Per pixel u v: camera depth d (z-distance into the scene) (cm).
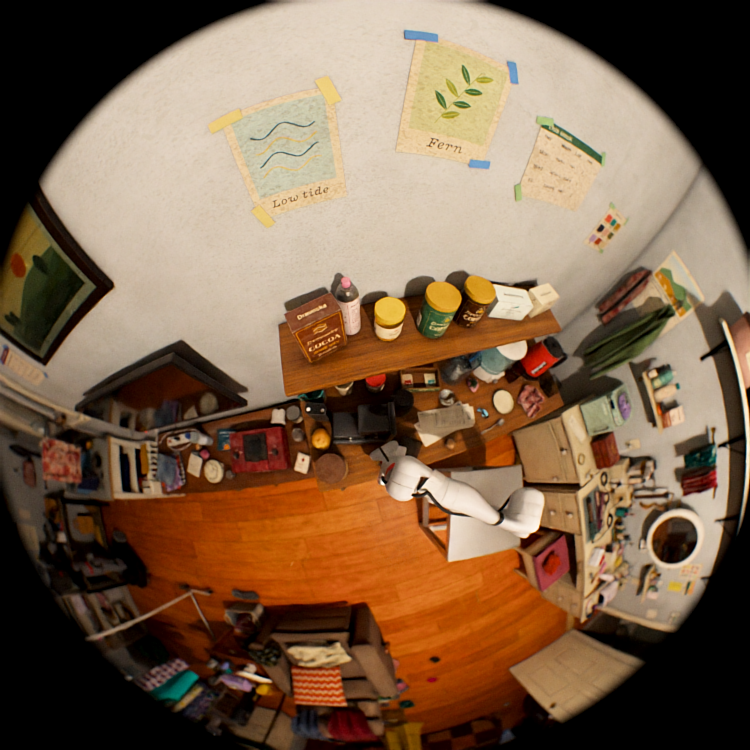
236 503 146.5
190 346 53.2
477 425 92.2
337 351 56.9
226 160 17.7
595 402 92.2
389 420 69.8
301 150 21.0
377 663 59.4
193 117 8.0
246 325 55.4
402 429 91.0
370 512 151.8
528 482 159.8
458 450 88.2
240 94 8.4
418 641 103.1
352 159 24.9
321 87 11.5
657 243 36.2
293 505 150.6
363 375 54.9
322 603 119.0
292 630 80.2
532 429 137.1
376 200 33.7
